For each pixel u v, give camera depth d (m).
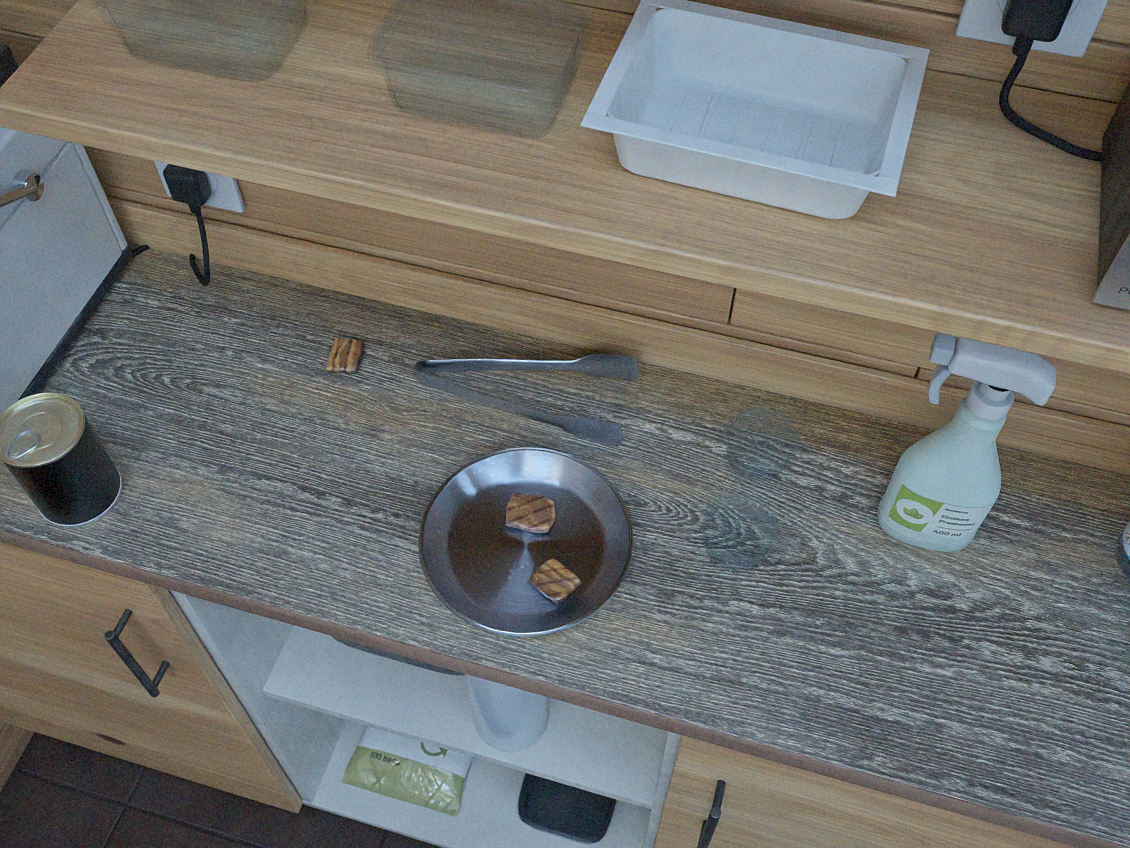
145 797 1.755
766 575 0.999
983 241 0.695
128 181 1.156
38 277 1.057
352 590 0.988
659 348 1.108
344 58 0.792
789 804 1.018
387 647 0.978
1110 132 0.720
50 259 1.068
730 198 0.715
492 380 1.120
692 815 1.123
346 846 1.715
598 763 1.305
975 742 0.914
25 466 0.933
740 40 0.746
